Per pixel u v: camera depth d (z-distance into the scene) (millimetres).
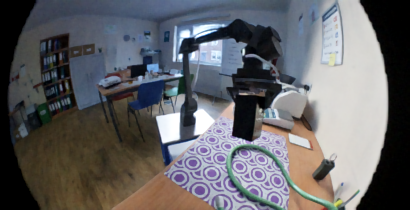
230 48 2232
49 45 688
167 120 811
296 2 748
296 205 134
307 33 645
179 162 312
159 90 1373
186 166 300
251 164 305
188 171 284
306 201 128
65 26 971
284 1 1130
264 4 1546
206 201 200
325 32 317
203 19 2664
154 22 3362
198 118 870
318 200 75
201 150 366
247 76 231
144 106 1299
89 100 2011
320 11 291
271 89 205
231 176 258
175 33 3384
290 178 210
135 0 1627
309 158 276
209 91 3301
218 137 436
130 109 1338
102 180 686
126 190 693
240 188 220
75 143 950
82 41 1624
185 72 674
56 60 1044
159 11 2527
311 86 604
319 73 482
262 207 165
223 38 353
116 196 598
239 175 270
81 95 1787
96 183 623
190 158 330
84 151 909
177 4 2154
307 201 126
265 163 302
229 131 476
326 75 386
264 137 433
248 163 310
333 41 252
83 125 1363
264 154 341
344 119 190
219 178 264
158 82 1283
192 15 2786
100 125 1490
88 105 1991
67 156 695
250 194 199
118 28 2394
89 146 1018
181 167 295
